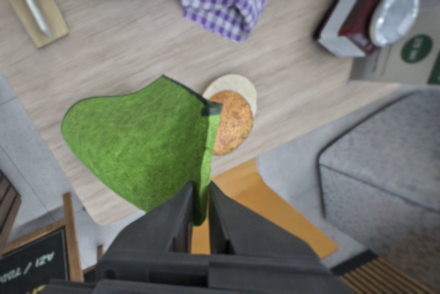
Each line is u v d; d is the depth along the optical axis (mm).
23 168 1114
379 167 1210
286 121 471
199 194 124
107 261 66
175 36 356
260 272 58
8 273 972
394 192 1163
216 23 357
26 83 337
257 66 407
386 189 1193
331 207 1644
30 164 1114
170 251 72
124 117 249
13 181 1131
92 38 332
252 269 59
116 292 54
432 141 1142
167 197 159
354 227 1546
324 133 1454
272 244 67
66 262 925
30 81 337
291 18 384
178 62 373
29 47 319
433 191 1017
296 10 380
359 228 1509
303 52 415
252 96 407
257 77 416
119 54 349
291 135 490
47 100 353
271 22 380
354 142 1378
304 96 455
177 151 172
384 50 418
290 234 71
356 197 1382
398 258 1357
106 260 66
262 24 378
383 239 1378
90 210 456
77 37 327
